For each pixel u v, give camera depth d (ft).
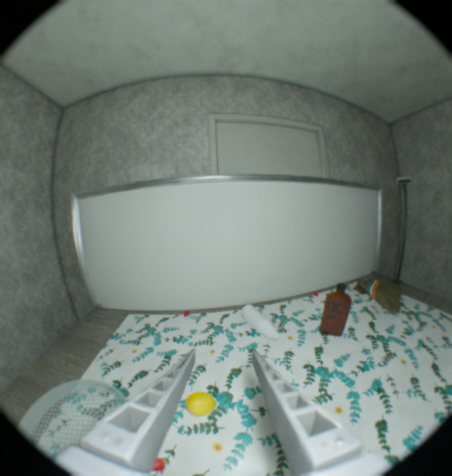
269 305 2.182
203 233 2.087
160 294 2.118
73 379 0.674
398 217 3.170
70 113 1.875
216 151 2.581
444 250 1.751
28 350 0.953
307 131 2.657
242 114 2.390
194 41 1.365
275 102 2.406
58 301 2.020
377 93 1.858
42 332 1.393
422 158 2.081
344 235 2.378
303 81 2.240
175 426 0.554
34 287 1.509
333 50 1.251
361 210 2.376
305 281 2.377
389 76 1.241
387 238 3.169
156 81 2.079
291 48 1.450
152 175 2.350
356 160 2.758
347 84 1.967
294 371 1.000
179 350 1.361
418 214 2.549
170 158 2.351
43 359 0.697
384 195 2.988
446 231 1.695
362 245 2.474
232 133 2.512
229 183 2.046
